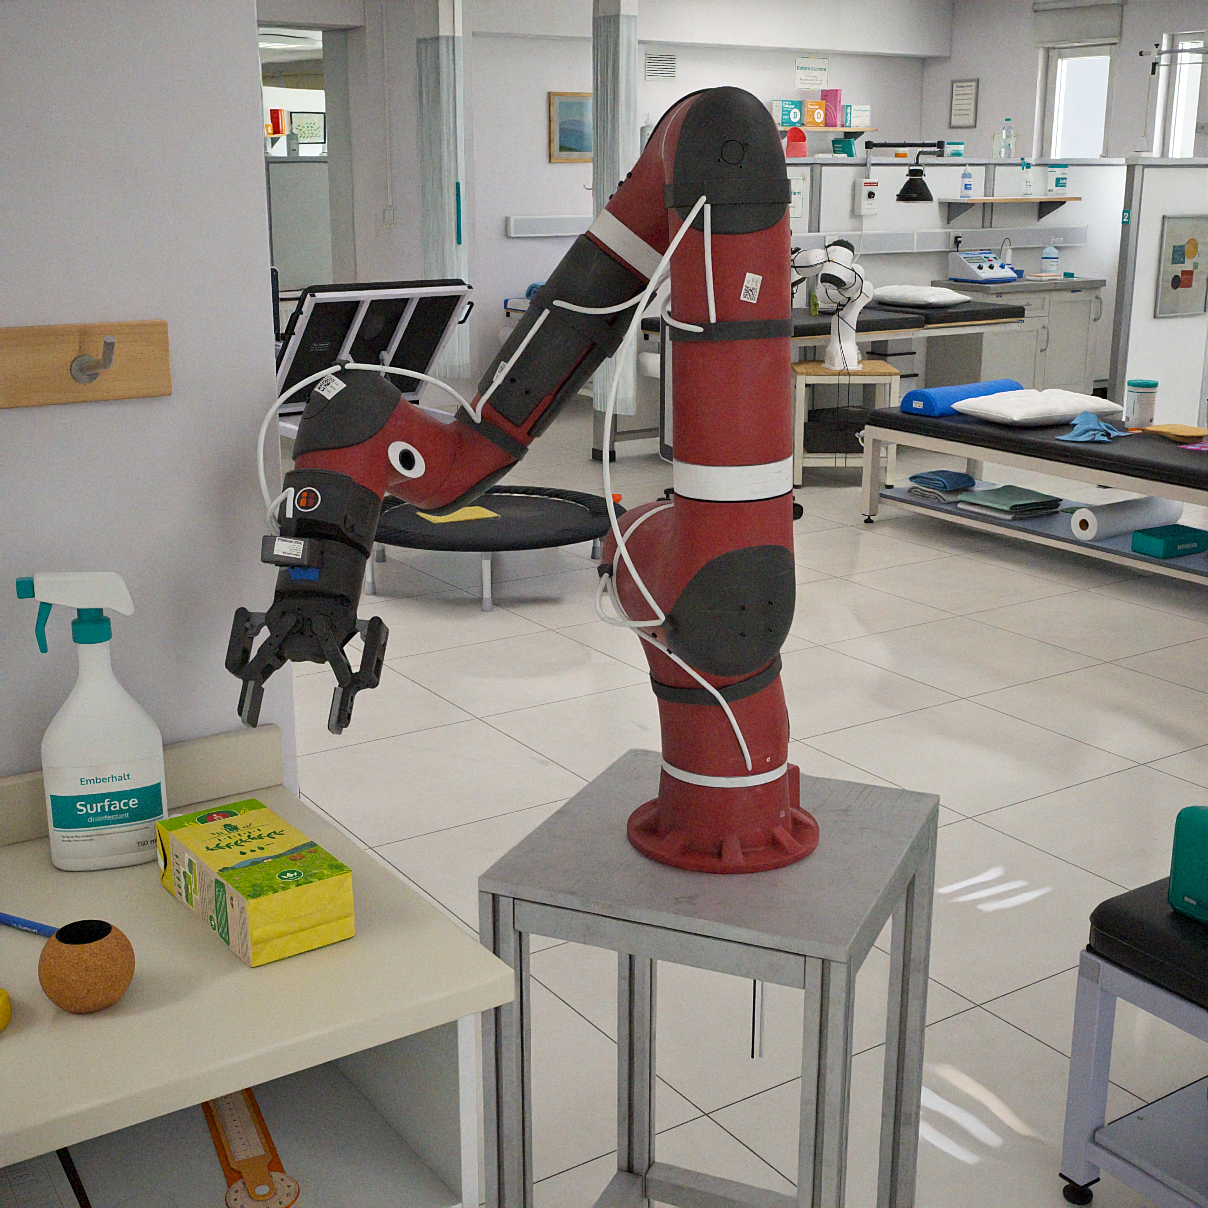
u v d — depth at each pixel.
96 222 1.429
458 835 3.509
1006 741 4.084
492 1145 1.719
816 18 9.963
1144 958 2.091
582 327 1.499
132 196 1.441
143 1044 1.156
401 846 3.453
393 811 3.638
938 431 6.111
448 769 3.889
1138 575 5.724
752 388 1.355
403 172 8.641
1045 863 3.375
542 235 9.453
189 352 1.503
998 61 10.317
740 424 1.361
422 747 4.035
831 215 8.267
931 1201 2.278
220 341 1.517
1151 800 3.709
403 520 5.584
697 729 1.655
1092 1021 2.188
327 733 4.132
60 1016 1.194
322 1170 1.386
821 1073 1.544
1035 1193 2.296
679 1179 2.101
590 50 9.405
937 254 8.745
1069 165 9.160
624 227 1.487
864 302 7.169
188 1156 1.405
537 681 4.547
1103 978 2.160
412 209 8.719
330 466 1.428
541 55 9.234
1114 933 2.128
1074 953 2.992
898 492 6.526
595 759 3.956
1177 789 3.774
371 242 8.667
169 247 1.470
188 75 1.445
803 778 1.901
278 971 1.260
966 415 6.277
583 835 1.739
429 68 8.335
